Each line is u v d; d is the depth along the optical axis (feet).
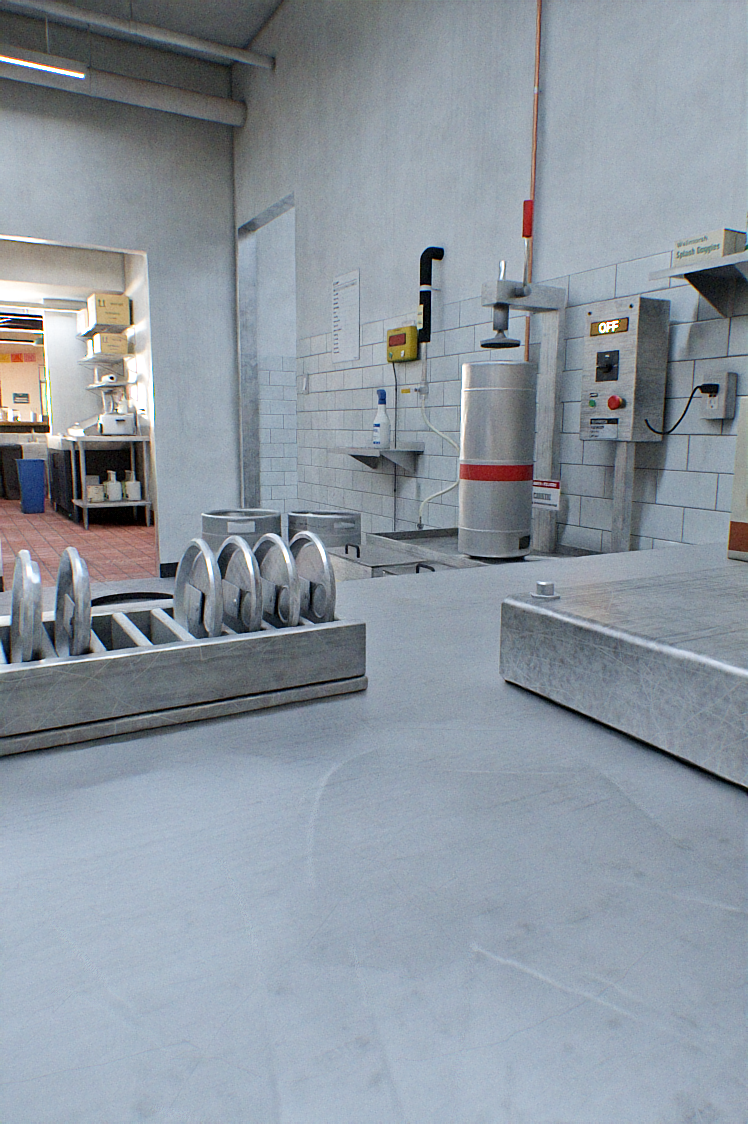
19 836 0.691
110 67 14.932
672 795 0.777
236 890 0.613
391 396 11.324
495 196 8.928
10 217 14.460
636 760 0.859
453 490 10.111
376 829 0.708
